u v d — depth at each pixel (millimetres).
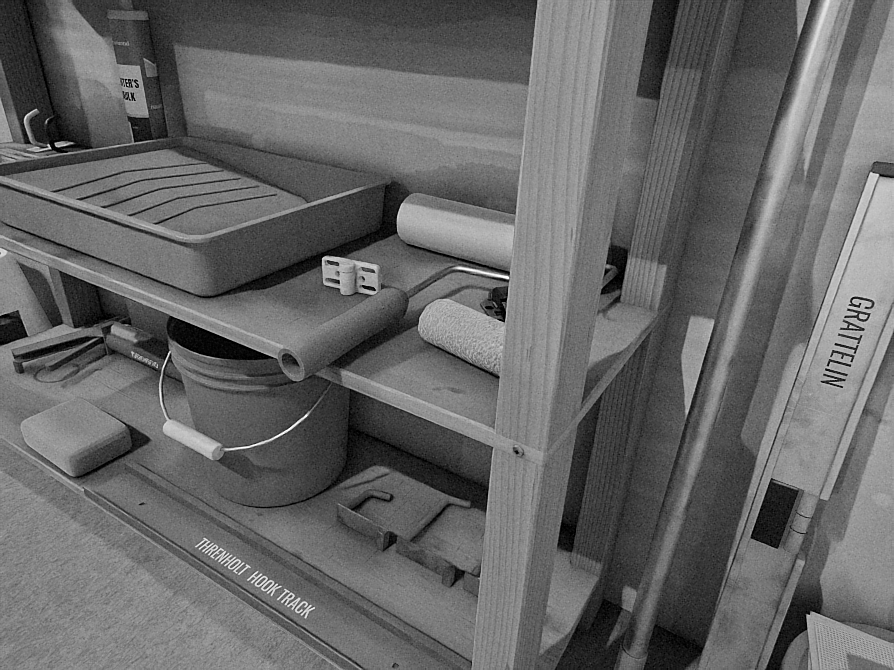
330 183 789
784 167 462
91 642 765
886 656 610
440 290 612
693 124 513
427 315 497
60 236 660
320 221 660
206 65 870
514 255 355
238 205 763
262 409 745
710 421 540
